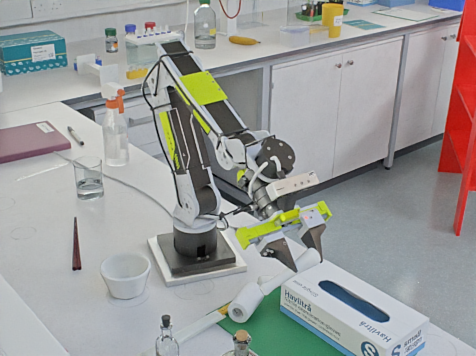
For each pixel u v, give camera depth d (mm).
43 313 1235
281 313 1239
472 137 3069
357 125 3584
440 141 4377
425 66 3844
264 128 3106
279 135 3197
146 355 1129
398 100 3749
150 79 1288
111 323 1212
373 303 1165
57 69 2671
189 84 1204
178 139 1281
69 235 1493
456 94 3714
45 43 2617
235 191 3428
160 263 1366
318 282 1220
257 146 1136
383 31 3383
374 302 1167
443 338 1187
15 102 2302
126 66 2725
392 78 3638
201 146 1313
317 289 1199
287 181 1057
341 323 1119
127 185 1727
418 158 4118
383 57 3515
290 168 1081
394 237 3240
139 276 1248
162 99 1283
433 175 3895
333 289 1255
